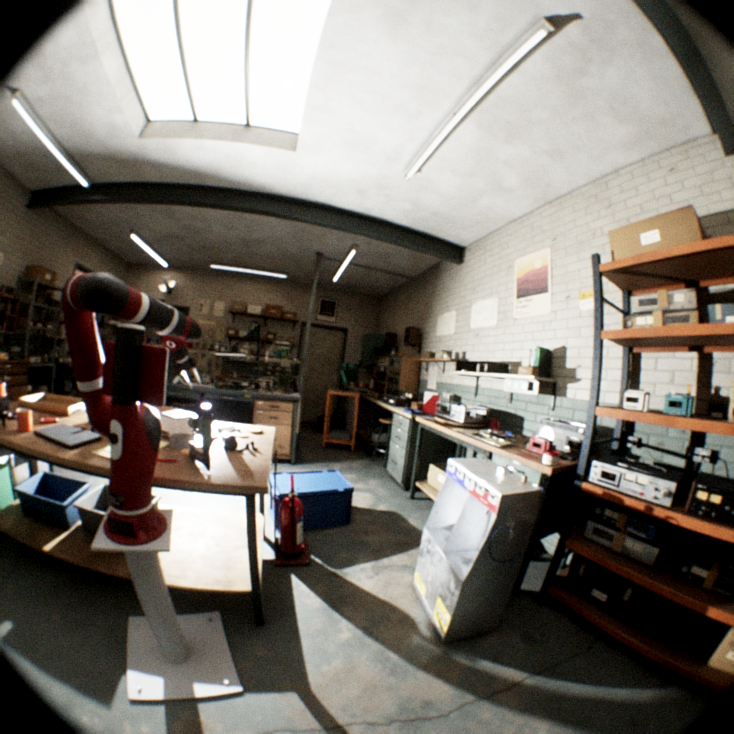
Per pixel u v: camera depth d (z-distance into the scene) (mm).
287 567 1314
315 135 1504
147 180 1730
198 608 822
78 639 301
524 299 2172
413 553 1622
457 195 2088
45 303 1776
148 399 571
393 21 642
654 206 1049
